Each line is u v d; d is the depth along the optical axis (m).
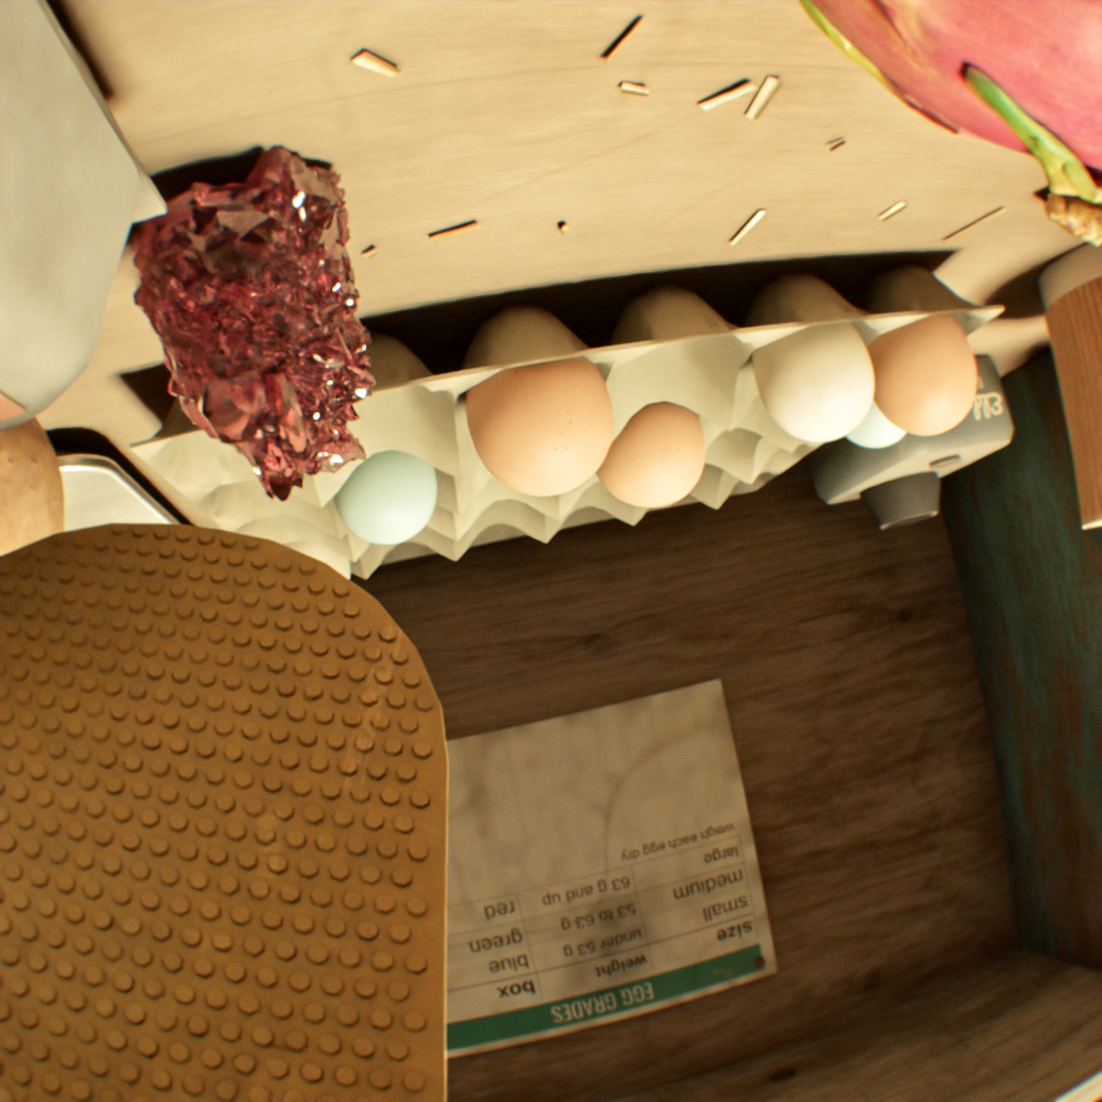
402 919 0.111
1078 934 0.485
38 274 0.086
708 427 0.382
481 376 0.260
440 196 0.205
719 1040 0.535
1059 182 0.098
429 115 0.170
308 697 0.132
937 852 0.573
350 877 0.113
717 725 0.567
